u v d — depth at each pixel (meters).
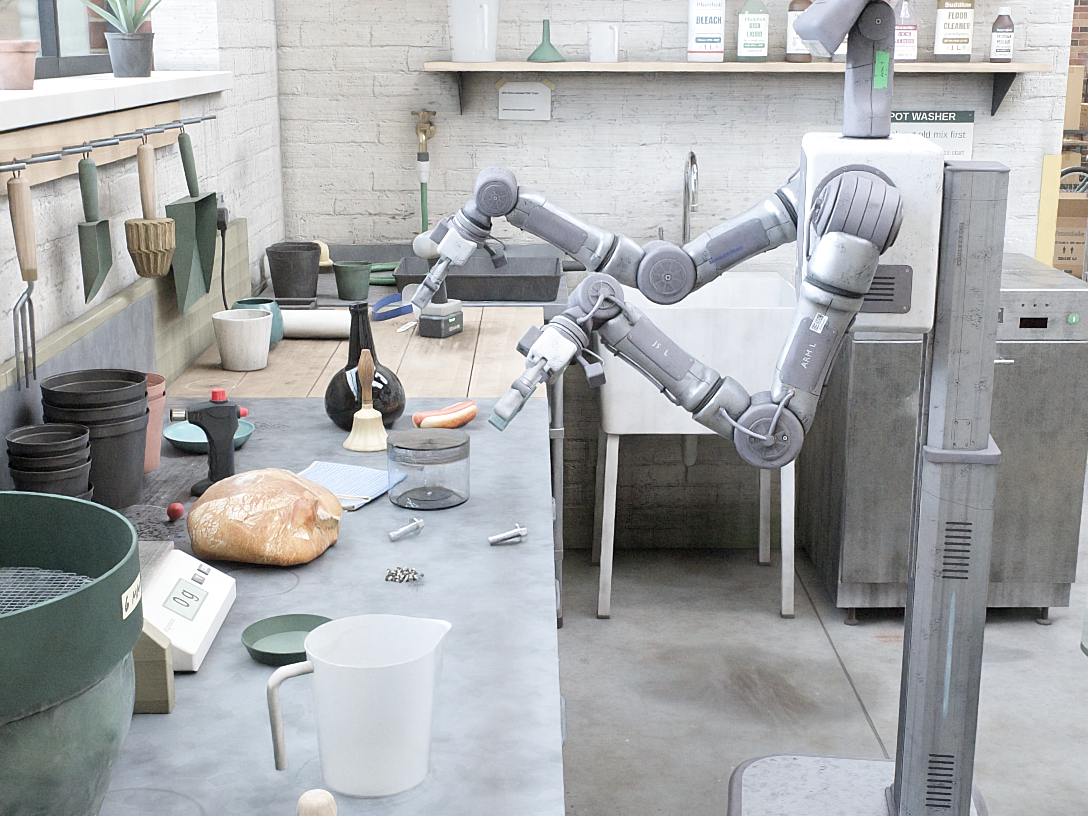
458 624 1.691
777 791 2.563
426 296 2.440
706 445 4.479
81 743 1.133
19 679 1.065
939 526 2.268
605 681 3.617
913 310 2.130
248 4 3.762
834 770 2.637
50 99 2.126
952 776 2.364
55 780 1.118
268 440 2.454
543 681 1.543
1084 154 15.982
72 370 2.229
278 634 1.657
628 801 3.052
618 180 4.282
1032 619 4.008
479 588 1.801
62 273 2.275
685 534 4.548
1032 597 3.925
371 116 4.231
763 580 4.290
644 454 4.484
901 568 3.870
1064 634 3.908
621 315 2.096
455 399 2.732
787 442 2.085
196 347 3.058
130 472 2.017
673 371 2.102
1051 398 3.761
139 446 2.022
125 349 2.519
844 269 1.999
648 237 4.323
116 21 2.894
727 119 4.242
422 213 4.184
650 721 3.407
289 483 1.902
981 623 2.313
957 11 4.024
